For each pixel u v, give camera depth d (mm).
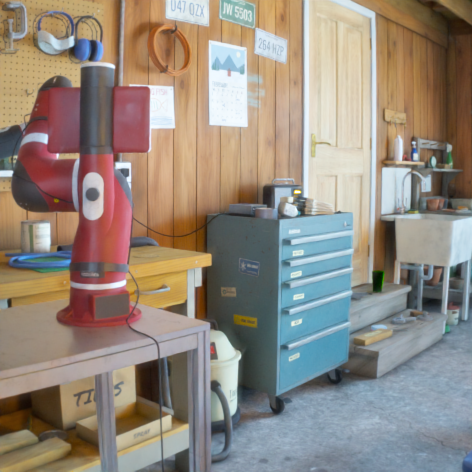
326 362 3138
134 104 1392
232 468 2312
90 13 2382
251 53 3242
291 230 2805
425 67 5079
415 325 3880
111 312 1358
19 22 2131
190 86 2904
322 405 2988
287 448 2497
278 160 3489
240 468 2313
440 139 5410
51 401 2115
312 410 2924
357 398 3075
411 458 2362
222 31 3050
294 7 3523
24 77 2175
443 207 5099
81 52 2282
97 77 1330
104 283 1351
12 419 2160
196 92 2939
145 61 2670
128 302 1386
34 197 1402
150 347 1256
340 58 3962
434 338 4038
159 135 2773
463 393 3080
